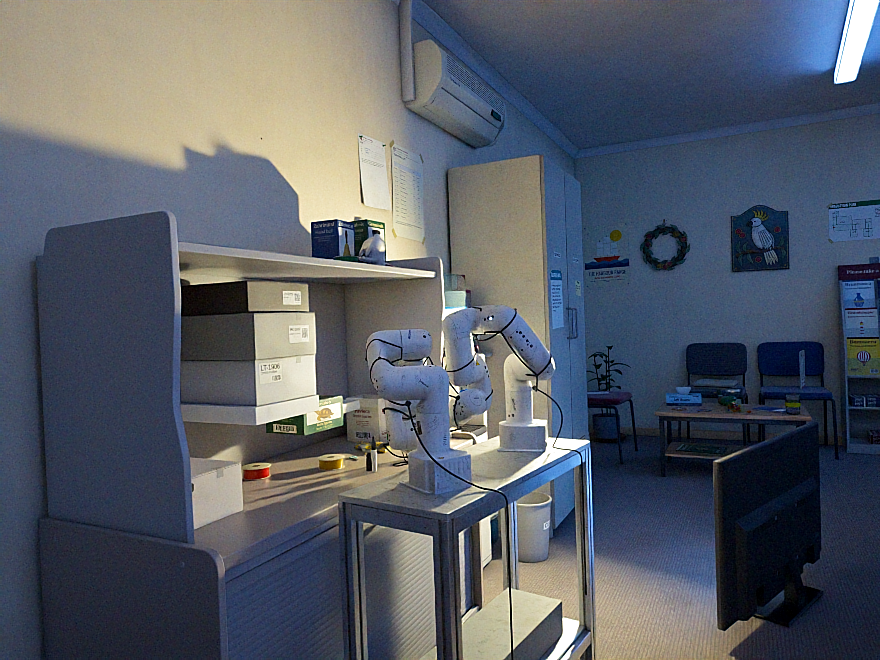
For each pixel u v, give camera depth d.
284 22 2.142
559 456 1.708
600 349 5.715
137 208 1.606
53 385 1.335
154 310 1.186
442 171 3.239
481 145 3.586
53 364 1.333
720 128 5.158
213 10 1.854
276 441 2.013
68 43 1.452
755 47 3.603
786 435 2.374
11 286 1.326
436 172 3.175
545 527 2.772
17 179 1.342
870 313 4.655
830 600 2.312
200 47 1.806
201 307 1.544
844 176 4.827
